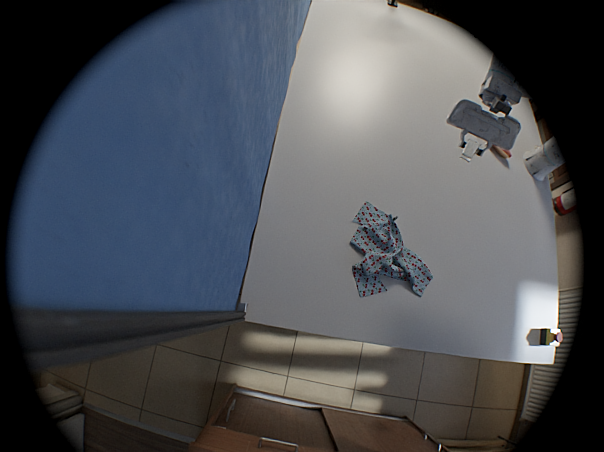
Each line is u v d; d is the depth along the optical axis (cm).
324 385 164.1
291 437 110.2
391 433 129.1
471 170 98.2
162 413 156.2
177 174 29.7
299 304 85.3
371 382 165.6
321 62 105.4
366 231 89.9
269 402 149.2
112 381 158.2
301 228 90.3
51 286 14.9
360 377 165.9
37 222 13.1
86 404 153.6
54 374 156.2
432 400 164.4
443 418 162.2
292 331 169.8
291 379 164.1
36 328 10.7
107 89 15.9
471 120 61.7
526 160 100.5
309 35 108.8
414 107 102.8
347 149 97.1
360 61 106.6
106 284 20.8
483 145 101.1
